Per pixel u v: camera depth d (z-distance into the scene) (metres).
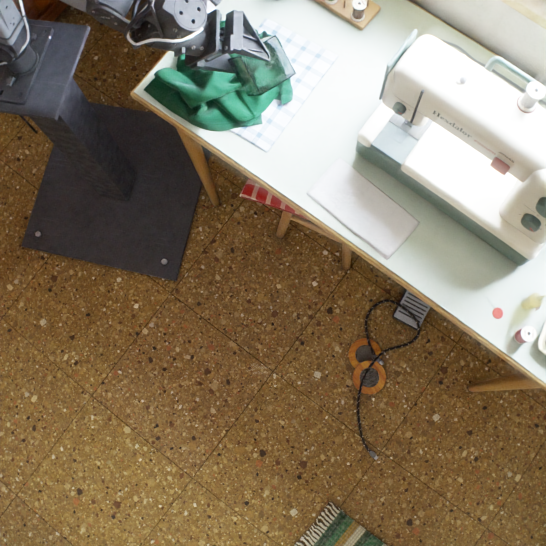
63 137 1.539
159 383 1.887
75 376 1.904
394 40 1.254
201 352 1.901
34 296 1.964
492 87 0.892
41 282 1.973
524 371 1.106
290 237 1.963
